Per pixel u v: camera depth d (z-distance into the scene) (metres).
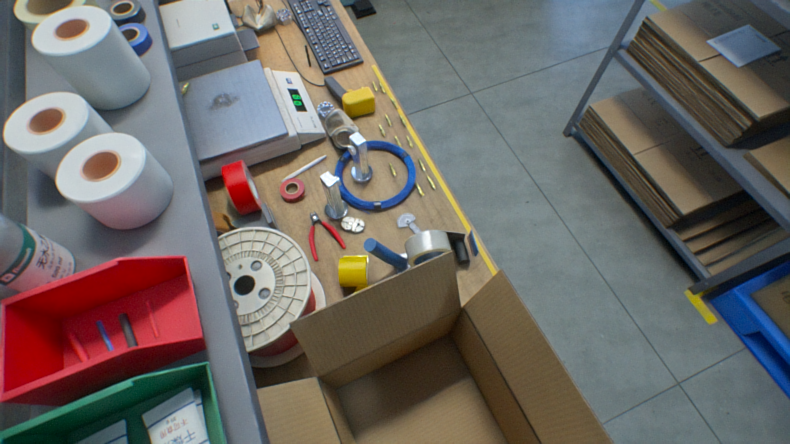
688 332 1.666
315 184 1.069
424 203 1.038
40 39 0.520
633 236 1.871
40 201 0.524
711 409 1.532
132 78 0.581
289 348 0.858
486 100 2.272
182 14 1.138
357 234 0.999
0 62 0.601
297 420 0.562
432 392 0.824
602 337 1.660
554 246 1.852
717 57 1.401
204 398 0.409
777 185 1.335
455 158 2.088
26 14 0.626
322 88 1.230
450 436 0.787
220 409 0.407
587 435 0.515
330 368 0.649
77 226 0.506
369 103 1.141
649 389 1.567
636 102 1.907
